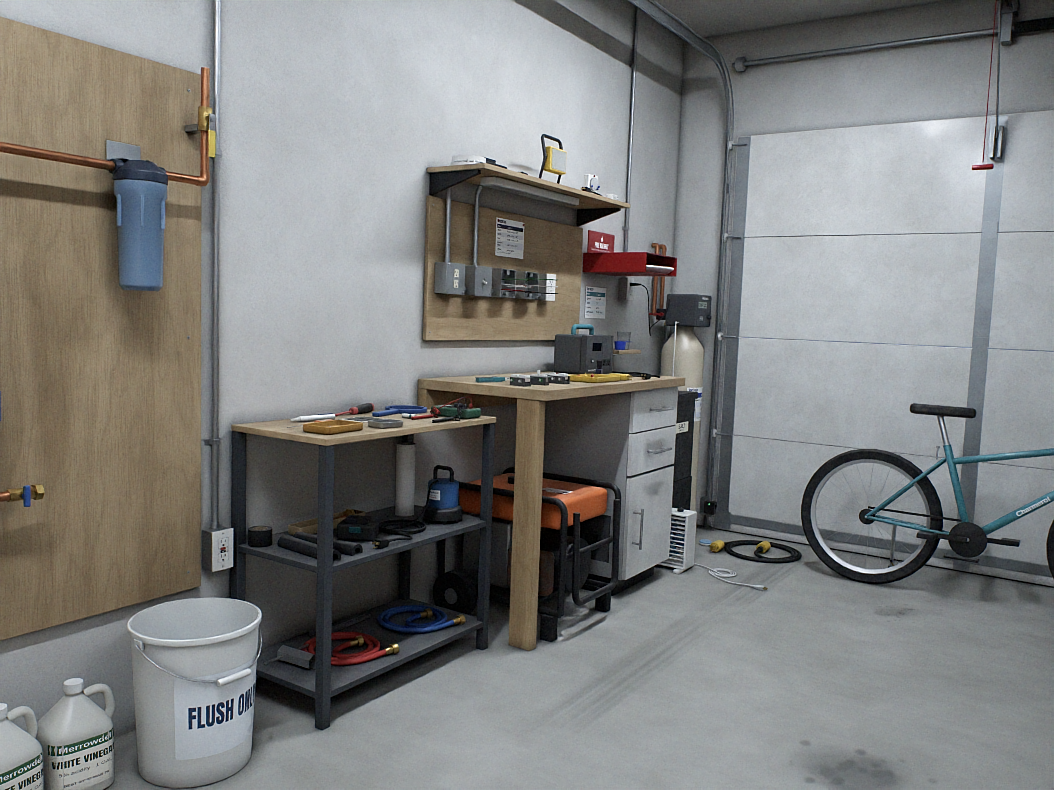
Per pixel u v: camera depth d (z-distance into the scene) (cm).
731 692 269.2
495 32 338.1
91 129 207.2
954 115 408.9
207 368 241.8
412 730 237.0
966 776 223.2
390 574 313.1
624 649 301.3
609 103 417.0
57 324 204.4
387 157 294.2
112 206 213.2
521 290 338.3
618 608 344.0
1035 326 391.5
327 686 235.2
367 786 208.2
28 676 207.2
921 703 266.2
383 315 298.9
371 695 257.7
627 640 309.9
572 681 273.0
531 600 294.7
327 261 275.6
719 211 475.4
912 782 219.2
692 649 303.6
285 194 259.5
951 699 269.8
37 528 204.4
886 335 427.0
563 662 287.9
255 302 253.6
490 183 314.3
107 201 212.0
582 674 278.7
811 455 450.7
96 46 206.5
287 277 262.7
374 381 297.9
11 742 186.1
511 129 352.2
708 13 437.1
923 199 413.9
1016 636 328.5
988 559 407.1
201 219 236.3
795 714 255.5
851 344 436.5
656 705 258.1
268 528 252.0
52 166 200.4
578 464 362.2
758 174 457.4
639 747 232.3
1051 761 232.6
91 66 205.9
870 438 434.0
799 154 445.1
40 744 192.6
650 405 359.2
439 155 316.5
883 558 434.1
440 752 225.7
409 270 308.1
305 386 272.2
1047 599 376.1
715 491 486.1
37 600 205.8
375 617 295.2
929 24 412.5
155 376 226.7
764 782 216.7
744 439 470.2
